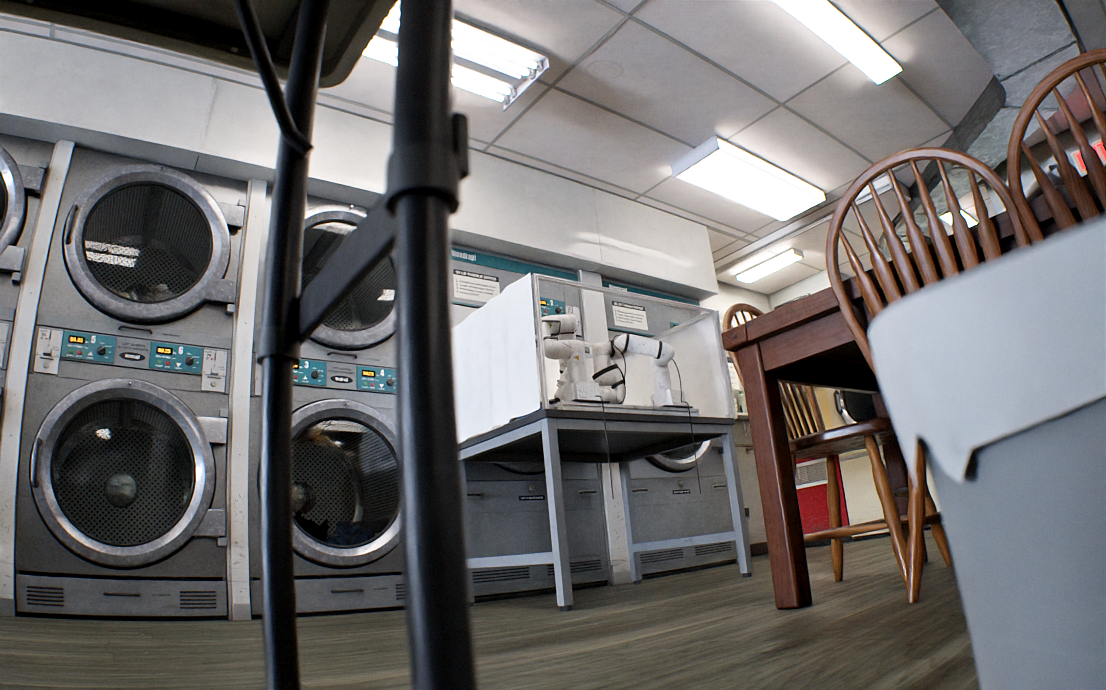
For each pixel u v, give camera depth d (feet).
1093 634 0.694
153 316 8.306
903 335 0.953
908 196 15.247
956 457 0.869
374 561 9.406
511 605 9.135
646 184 14.499
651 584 10.827
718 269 18.865
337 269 1.454
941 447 0.895
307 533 8.860
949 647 2.602
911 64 10.909
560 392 9.702
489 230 12.217
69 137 8.095
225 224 9.379
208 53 2.289
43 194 7.781
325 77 2.561
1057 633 0.735
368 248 1.303
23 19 7.321
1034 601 0.770
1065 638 0.725
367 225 1.329
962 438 0.865
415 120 1.007
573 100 11.477
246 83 9.849
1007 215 3.993
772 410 5.561
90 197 8.119
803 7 9.290
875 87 11.564
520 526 11.128
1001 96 11.045
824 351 5.229
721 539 10.013
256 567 8.317
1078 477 0.745
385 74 10.238
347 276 1.388
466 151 1.052
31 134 7.799
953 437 0.874
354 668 4.056
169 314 8.464
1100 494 0.718
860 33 9.898
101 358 7.784
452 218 11.767
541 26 9.635
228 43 2.282
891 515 5.184
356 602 8.991
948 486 0.921
